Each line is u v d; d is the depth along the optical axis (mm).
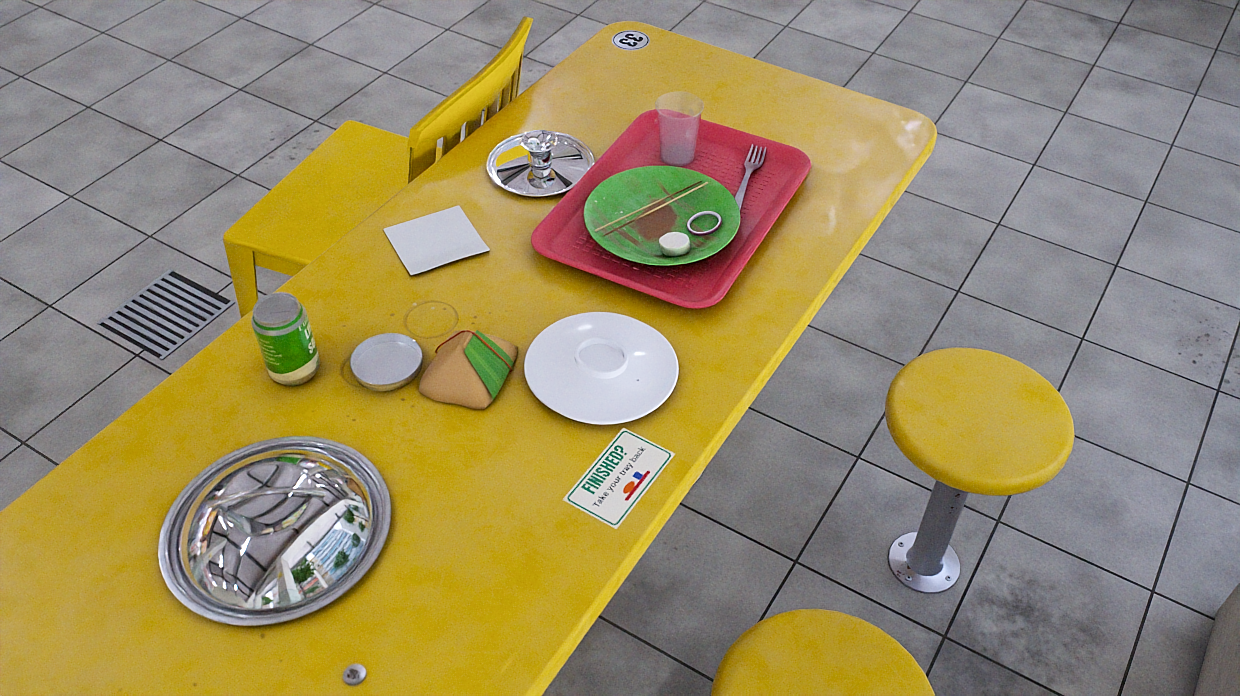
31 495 1264
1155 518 2161
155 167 2934
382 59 3319
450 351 1359
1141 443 2294
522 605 1168
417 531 1233
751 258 1562
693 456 1311
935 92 3215
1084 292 2617
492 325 1463
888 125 1795
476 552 1214
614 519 1246
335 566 1178
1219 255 2715
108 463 1297
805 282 1527
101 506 1254
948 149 3018
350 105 3146
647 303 1495
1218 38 3441
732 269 1512
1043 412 1762
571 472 1293
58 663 1117
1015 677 1922
